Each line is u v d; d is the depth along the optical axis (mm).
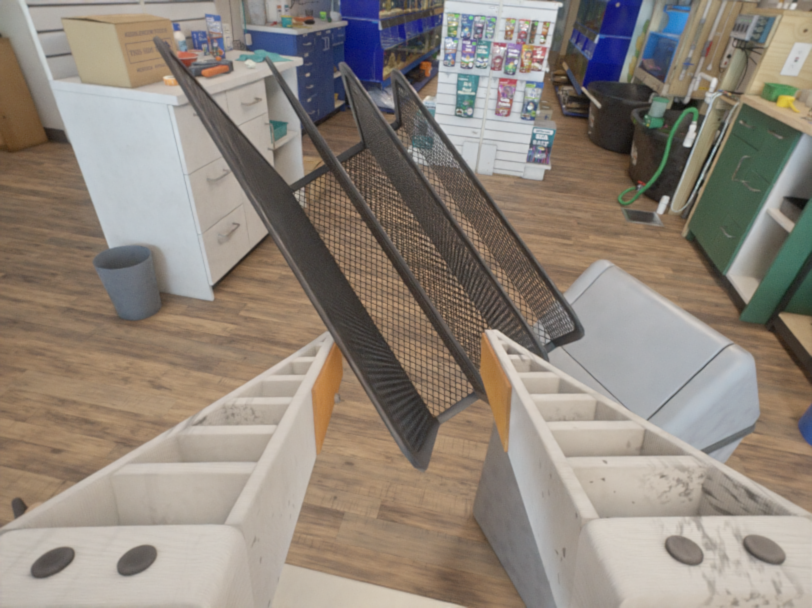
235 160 153
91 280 2211
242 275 2341
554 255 2762
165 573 57
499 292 189
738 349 733
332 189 3366
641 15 5166
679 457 80
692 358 761
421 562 1245
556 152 4564
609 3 5179
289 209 213
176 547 60
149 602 53
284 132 2661
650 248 2933
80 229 2610
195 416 94
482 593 1193
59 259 2341
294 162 2899
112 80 1660
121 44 1590
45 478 1369
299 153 2859
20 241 2457
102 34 1575
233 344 1908
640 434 90
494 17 3224
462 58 3405
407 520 1339
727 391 730
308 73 4136
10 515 1274
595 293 921
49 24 1636
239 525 64
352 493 1396
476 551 1280
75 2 1717
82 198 2940
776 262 2128
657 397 771
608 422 92
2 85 3357
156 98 1645
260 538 72
